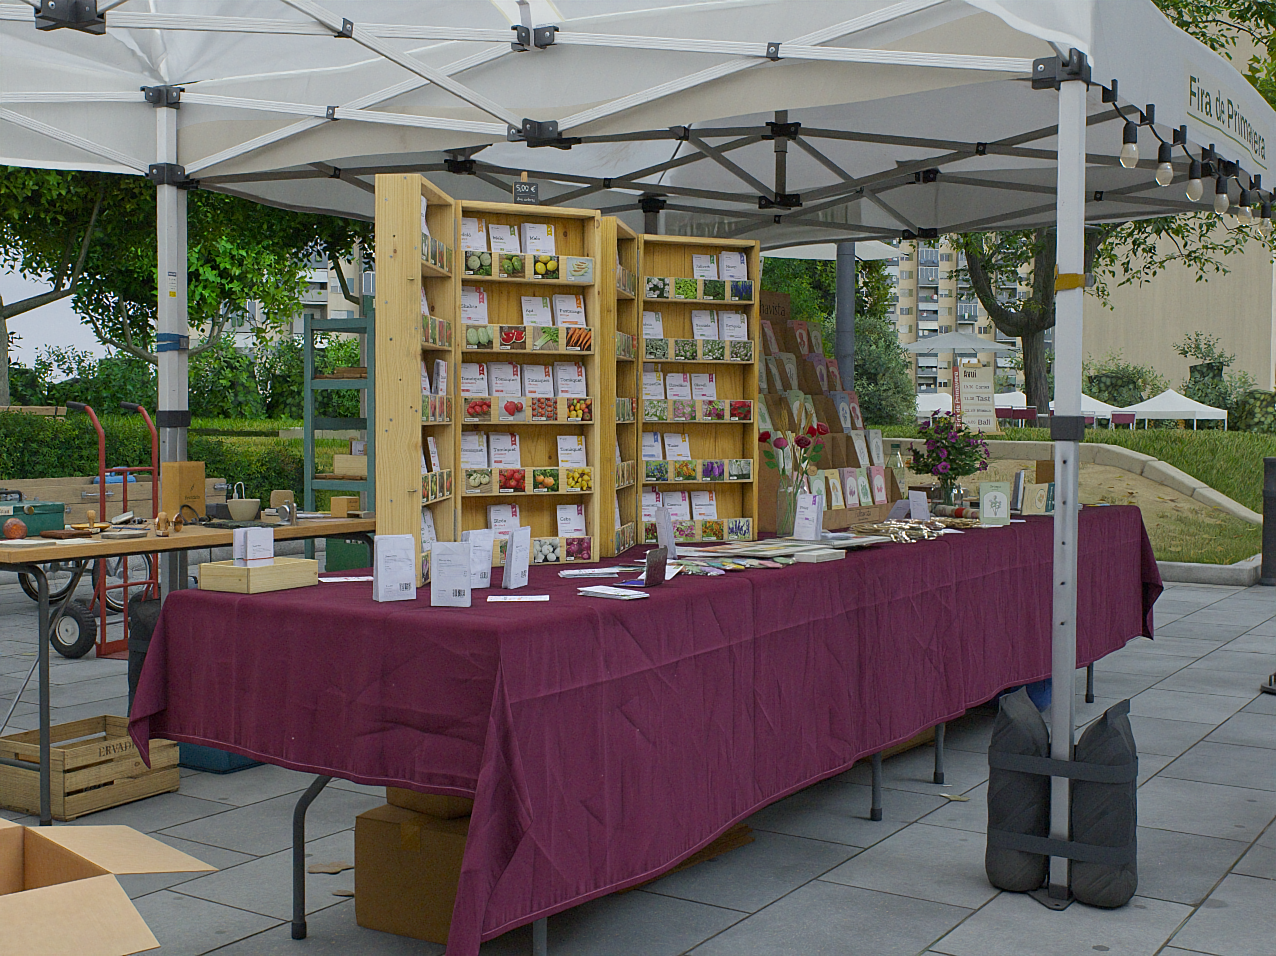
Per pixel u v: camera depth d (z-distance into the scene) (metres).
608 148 6.737
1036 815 3.461
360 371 5.444
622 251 4.018
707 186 7.350
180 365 5.102
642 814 2.849
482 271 3.427
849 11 3.718
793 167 6.971
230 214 32.147
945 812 4.189
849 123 6.496
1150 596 5.930
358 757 2.676
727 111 3.902
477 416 3.434
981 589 4.440
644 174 5.827
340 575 3.280
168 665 2.989
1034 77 3.401
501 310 3.520
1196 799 4.342
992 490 4.852
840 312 8.150
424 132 4.447
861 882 3.563
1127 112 4.844
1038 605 4.872
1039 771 3.425
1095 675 6.384
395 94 4.459
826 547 3.759
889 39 3.663
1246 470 15.253
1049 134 4.978
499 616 2.640
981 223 6.649
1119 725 3.383
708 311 4.183
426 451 3.397
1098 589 5.452
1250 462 16.228
